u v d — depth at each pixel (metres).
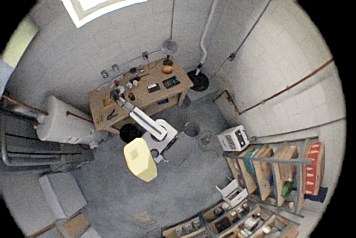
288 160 0.585
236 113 1.773
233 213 1.292
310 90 0.358
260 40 0.664
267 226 0.595
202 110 2.227
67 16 0.281
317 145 0.323
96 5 0.435
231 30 0.924
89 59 0.846
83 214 1.643
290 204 0.644
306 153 0.434
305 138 0.530
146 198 1.863
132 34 0.851
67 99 1.109
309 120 0.458
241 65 1.163
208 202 1.870
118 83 1.227
